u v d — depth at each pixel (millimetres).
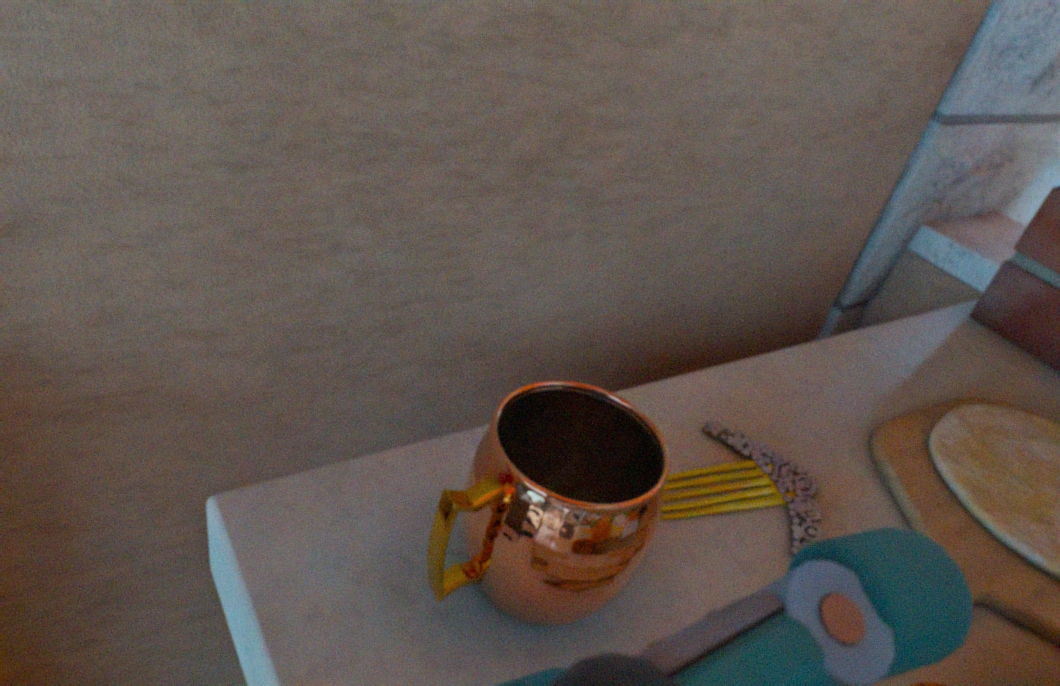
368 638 333
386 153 467
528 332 639
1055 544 452
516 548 310
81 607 557
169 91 381
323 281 498
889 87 702
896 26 655
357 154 457
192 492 547
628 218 620
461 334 597
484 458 322
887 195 818
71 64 352
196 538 577
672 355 781
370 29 416
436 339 586
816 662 95
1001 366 664
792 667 93
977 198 904
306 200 457
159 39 365
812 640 97
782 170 692
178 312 456
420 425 637
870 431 542
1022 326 695
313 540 369
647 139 578
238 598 340
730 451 491
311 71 412
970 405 563
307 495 391
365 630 335
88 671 602
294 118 423
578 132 538
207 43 377
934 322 709
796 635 96
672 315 738
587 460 389
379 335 552
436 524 308
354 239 492
